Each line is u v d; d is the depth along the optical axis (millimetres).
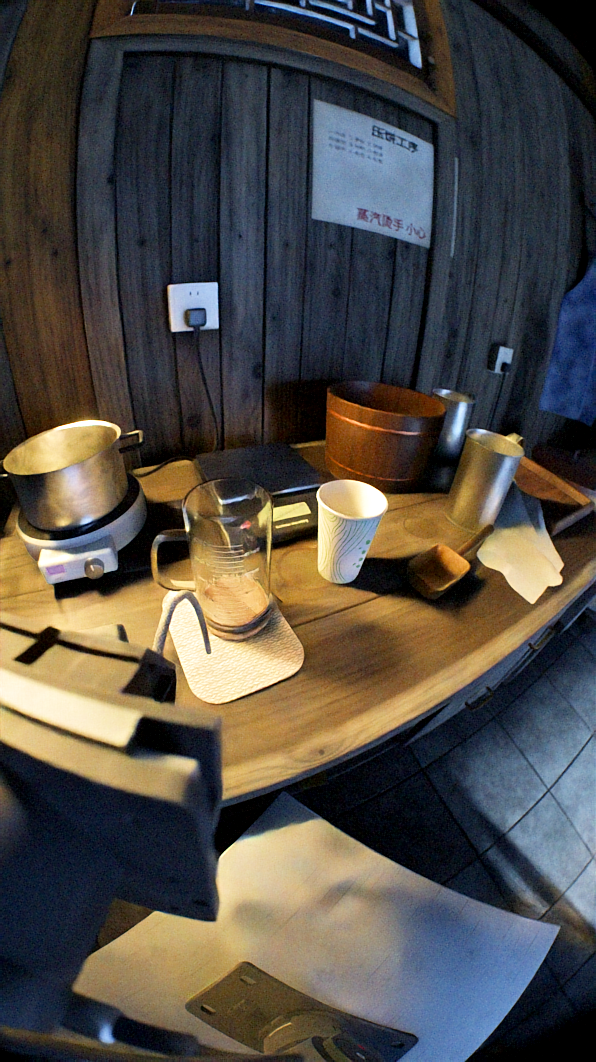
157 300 513
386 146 410
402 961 105
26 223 336
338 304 628
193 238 464
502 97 281
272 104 317
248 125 342
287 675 308
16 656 66
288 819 233
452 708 650
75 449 484
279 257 533
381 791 727
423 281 645
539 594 382
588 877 311
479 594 391
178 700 287
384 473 564
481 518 478
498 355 817
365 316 663
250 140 365
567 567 424
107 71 178
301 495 510
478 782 698
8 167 251
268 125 350
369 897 166
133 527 445
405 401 662
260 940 137
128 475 507
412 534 493
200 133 333
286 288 576
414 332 724
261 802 606
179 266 488
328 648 337
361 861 195
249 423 727
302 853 206
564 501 581
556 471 824
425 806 673
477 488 458
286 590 403
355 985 92
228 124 333
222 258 503
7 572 407
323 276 580
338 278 591
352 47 207
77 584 398
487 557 448
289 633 349
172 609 168
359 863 194
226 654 326
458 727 857
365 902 162
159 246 454
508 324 802
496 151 424
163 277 491
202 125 323
